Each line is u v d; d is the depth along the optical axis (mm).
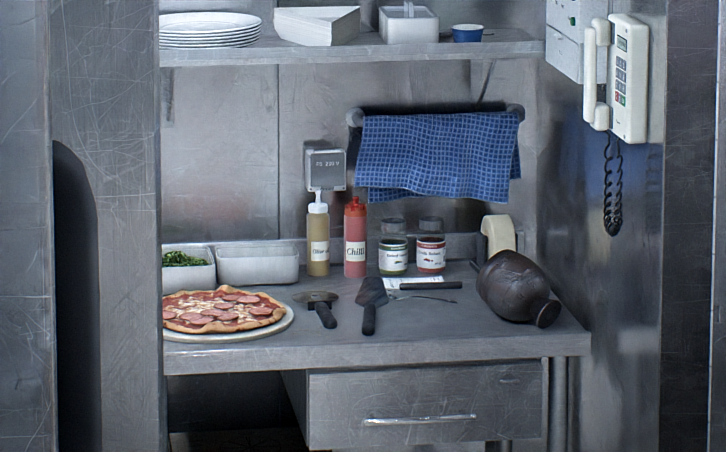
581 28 4075
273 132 4594
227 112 4571
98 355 946
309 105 4598
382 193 4602
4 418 770
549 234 4594
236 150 4587
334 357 4061
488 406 4146
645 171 3848
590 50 3892
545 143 4614
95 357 941
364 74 4607
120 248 2032
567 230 4435
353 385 4097
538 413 4165
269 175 4606
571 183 4392
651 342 3832
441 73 4634
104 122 2014
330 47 4279
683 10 3704
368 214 4654
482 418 4148
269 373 4671
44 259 765
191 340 4081
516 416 4159
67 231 914
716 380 3894
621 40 3840
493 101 4662
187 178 4578
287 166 4610
